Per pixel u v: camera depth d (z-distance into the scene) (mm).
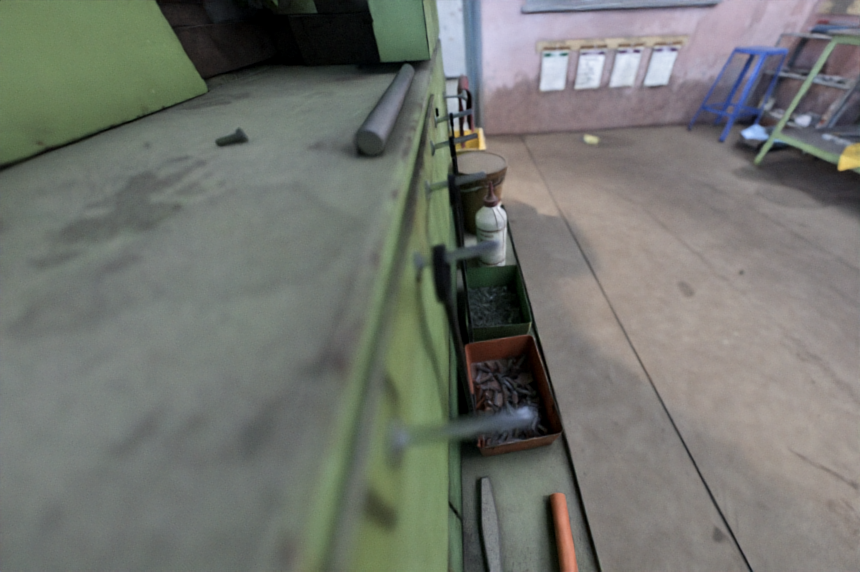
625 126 2887
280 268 114
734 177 2058
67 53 234
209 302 102
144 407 75
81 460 66
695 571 656
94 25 253
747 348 1065
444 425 96
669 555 676
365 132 185
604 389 967
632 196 1900
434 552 180
